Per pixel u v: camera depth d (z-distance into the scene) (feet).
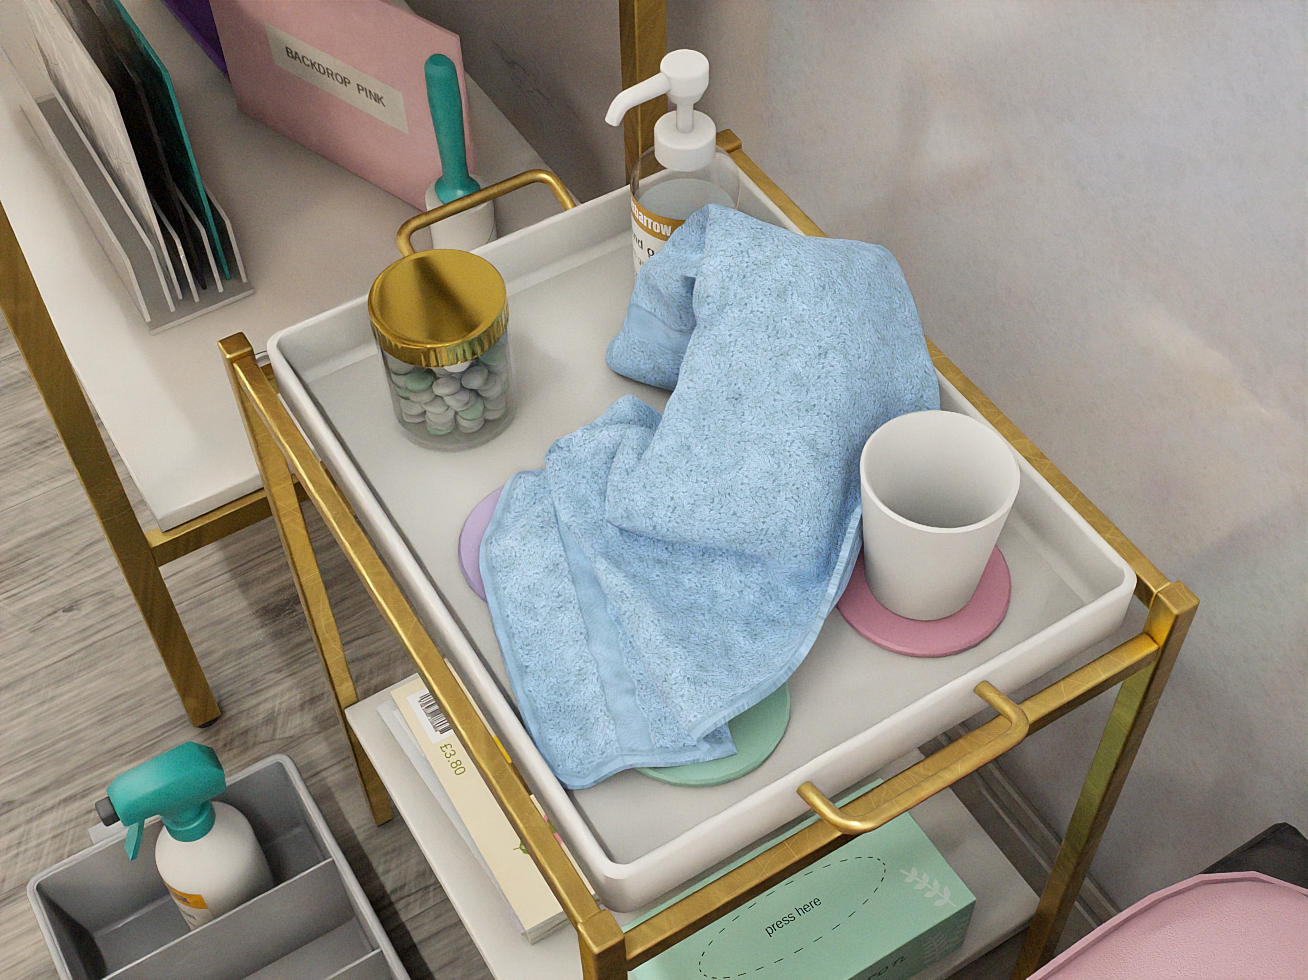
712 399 2.699
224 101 5.031
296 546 3.472
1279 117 2.359
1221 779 3.230
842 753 2.454
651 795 2.546
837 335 2.661
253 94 4.882
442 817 3.788
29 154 4.896
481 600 2.778
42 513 5.138
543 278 3.248
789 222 3.163
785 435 2.657
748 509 2.651
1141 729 2.931
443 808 3.735
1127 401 2.970
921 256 3.376
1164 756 3.380
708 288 2.677
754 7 3.593
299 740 4.620
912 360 2.802
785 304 2.668
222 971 4.100
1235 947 2.402
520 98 5.099
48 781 4.556
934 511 2.768
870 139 3.355
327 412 3.045
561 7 4.518
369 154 4.688
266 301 4.497
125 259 4.610
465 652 2.574
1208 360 2.725
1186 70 2.482
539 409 3.039
